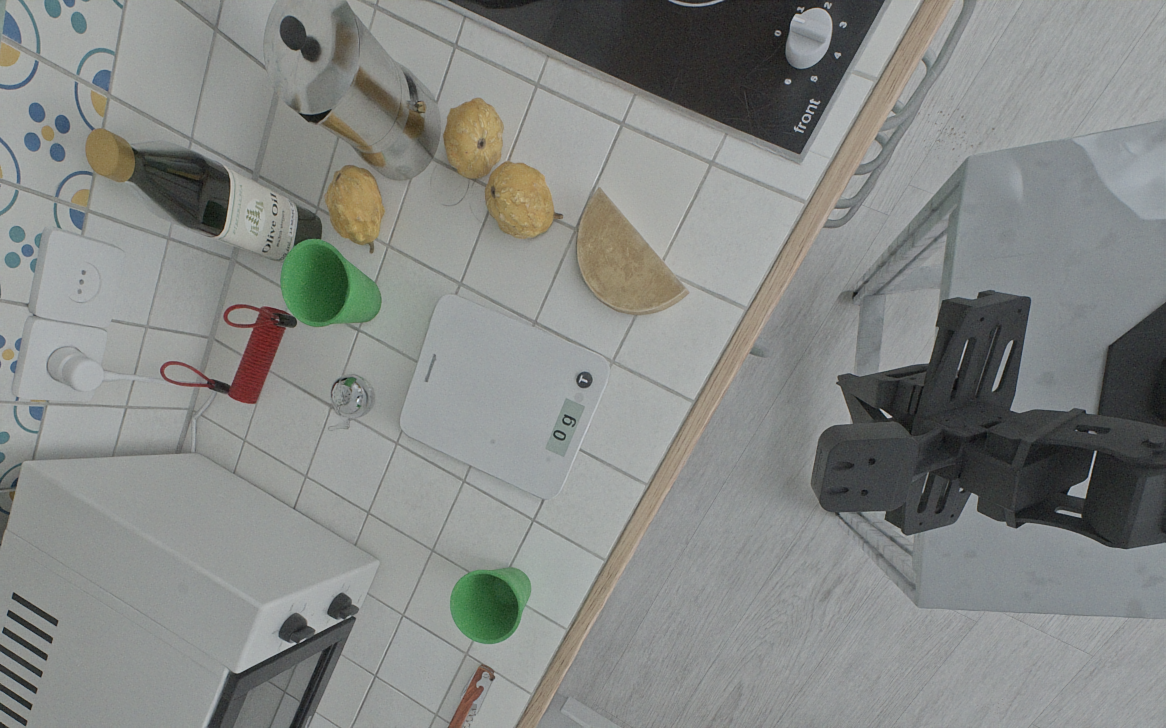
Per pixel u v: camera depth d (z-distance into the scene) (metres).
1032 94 1.338
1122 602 0.797
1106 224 0.742
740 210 0.709
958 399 0.449
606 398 0.783
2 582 0.768
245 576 0.709
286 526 0.858
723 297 0.729
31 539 0.744
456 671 0.912
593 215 0.726
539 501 0.830
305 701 0.927
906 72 0.652
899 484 0.420
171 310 0.849
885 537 1.110
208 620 0.696
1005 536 0.816
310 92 0.633
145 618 0.719
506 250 0.787
